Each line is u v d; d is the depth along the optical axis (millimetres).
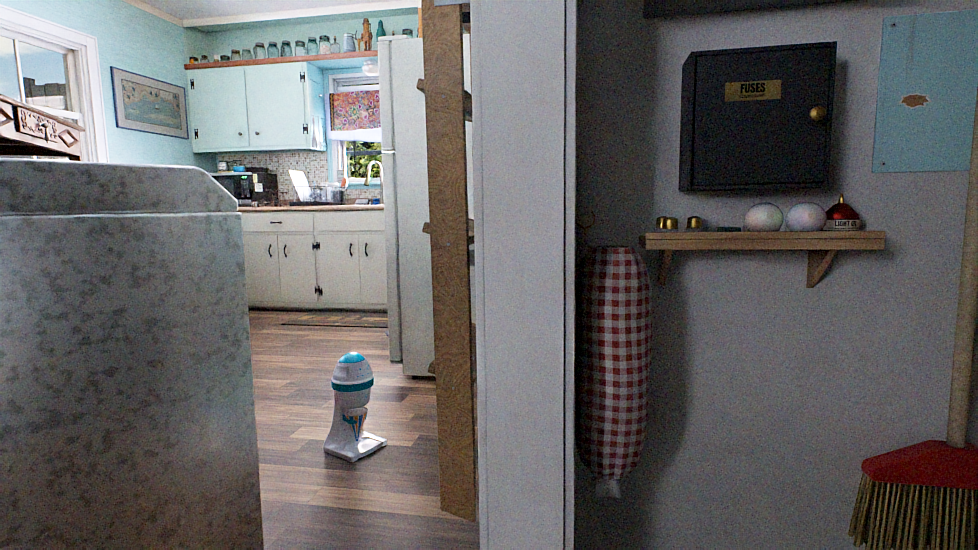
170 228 1021
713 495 1051
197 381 1076
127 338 980
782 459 1018
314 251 4479
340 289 4473
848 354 974
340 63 4709
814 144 863
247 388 1153
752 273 989
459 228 932
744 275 992
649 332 886
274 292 4596
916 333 949
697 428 1042
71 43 3790
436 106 914
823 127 858
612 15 983
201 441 1090
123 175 971
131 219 972
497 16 752
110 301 957
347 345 3437
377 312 4513
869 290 955
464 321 950
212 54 5118
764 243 863
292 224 4487
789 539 1033
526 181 771
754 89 871
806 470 1012
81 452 941
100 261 942
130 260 976
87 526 955
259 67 4712
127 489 998
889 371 964
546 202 769
